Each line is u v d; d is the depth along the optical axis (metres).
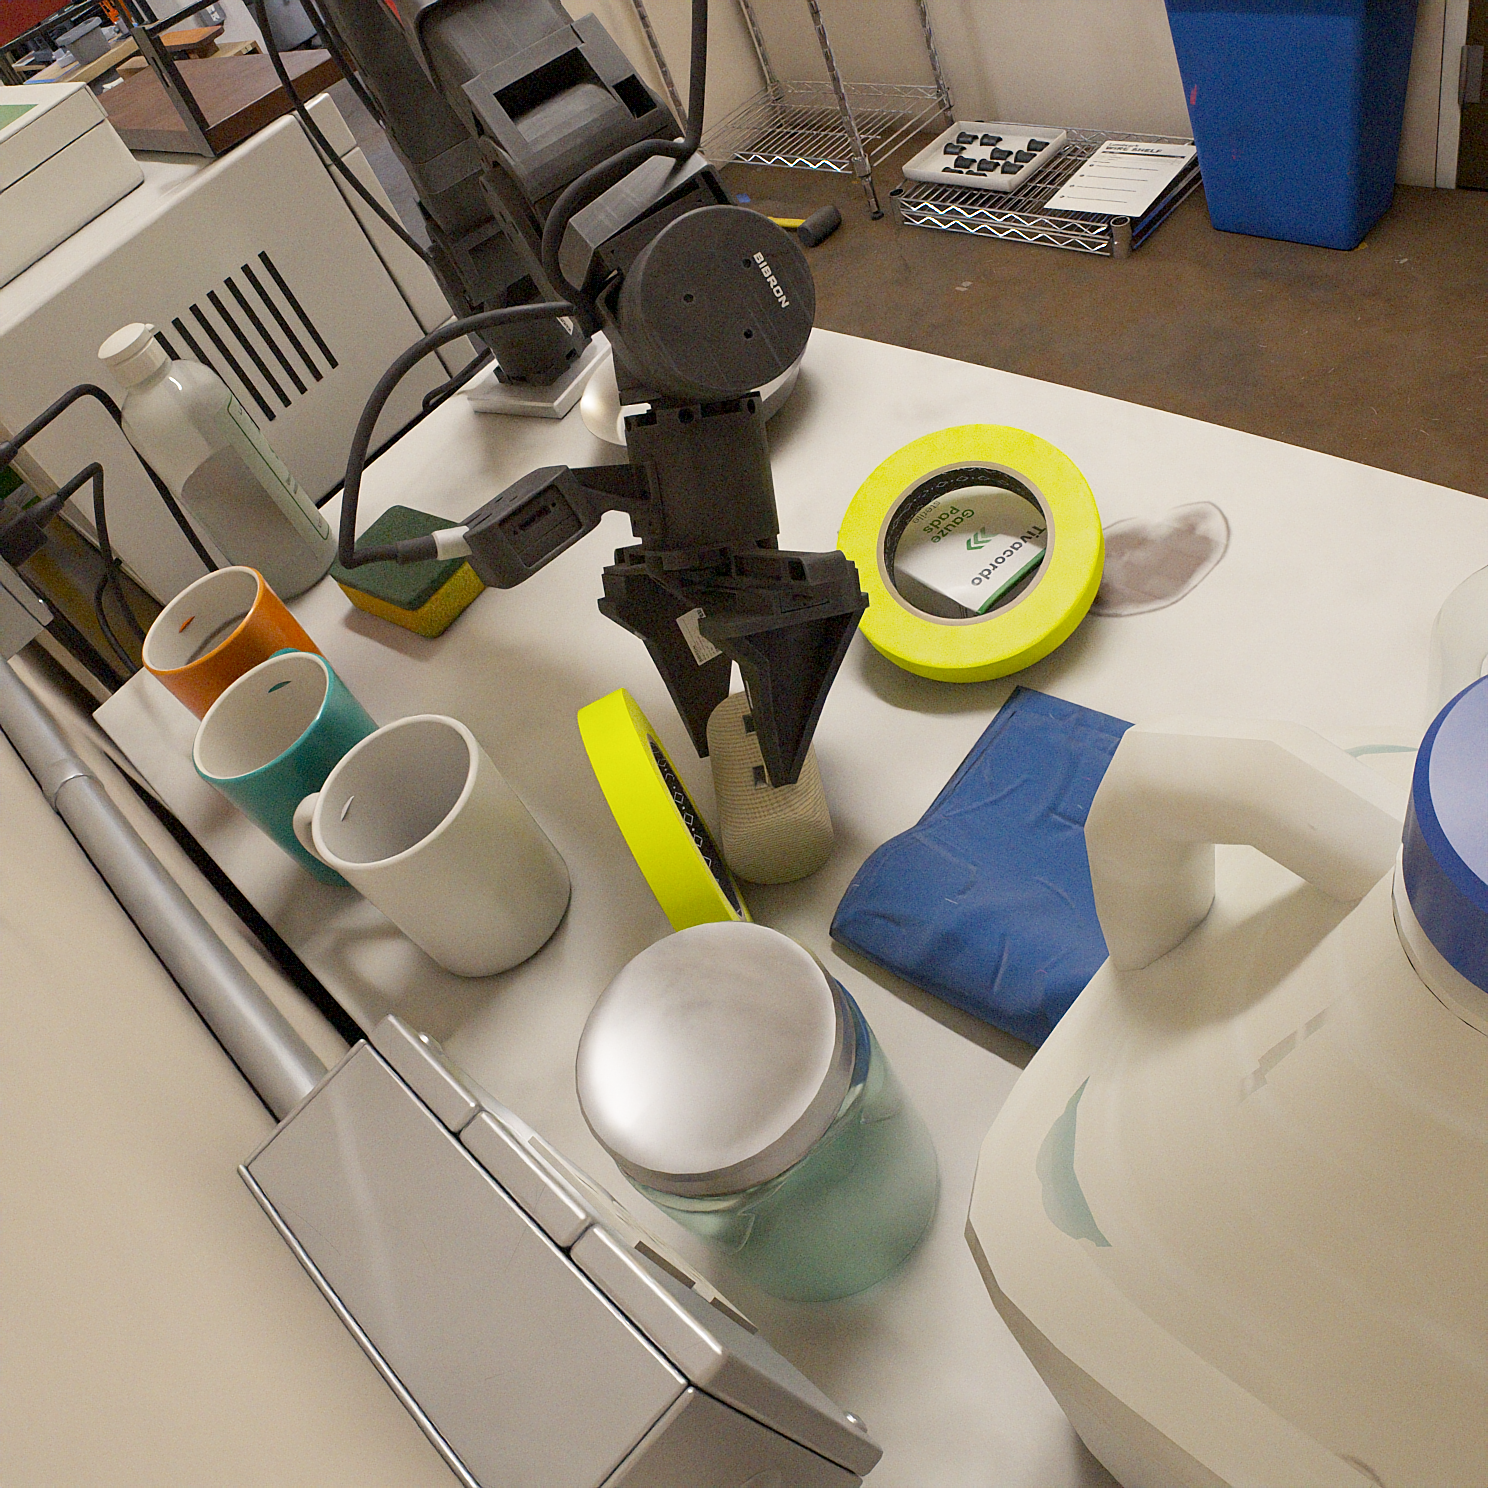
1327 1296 0.158
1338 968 0.154
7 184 0.782
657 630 0.546
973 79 2.685
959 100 2.761
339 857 0.502
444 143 0.663
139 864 0.375
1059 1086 0.213
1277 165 2.040
